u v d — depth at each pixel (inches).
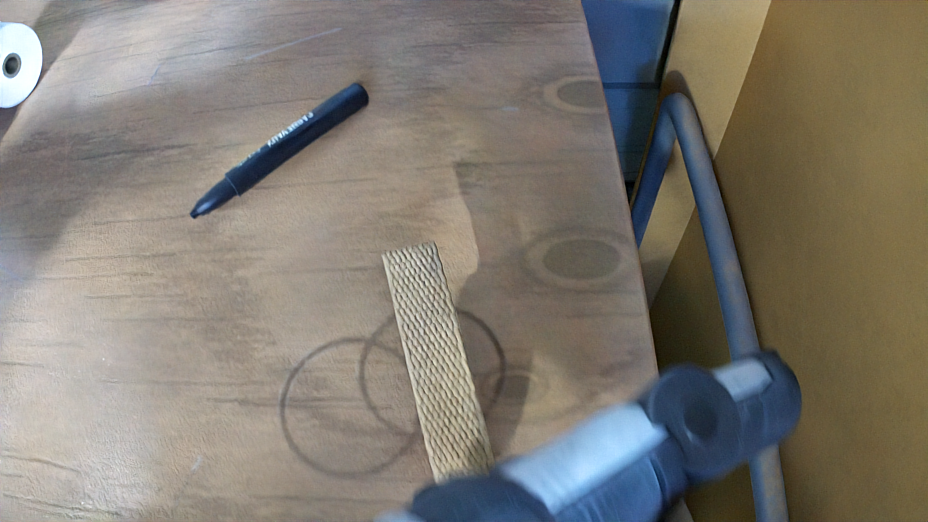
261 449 12.08
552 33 17.68
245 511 11.43
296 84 17.15
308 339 13.26
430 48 17.56
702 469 4.41
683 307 38.98
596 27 28.74
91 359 13.19
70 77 18.43
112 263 14.50
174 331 13.48
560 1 18.46
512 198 14.80
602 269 13.75
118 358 13.18
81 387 12.84
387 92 16.75
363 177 15.33
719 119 29.62
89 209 15.43
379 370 12.85
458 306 13.49
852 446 18.68
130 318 13.69
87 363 13.14
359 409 12.44
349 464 11.88
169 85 17.62
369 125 16.18
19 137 17.21
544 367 12.70
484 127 15.94
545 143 15.59
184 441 12.18
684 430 4.55
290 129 15.36
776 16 22.97
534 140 15.65
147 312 13.76
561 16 18.08
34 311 13.90
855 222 18.74
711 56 26.12
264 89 17.15
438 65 17.18
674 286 40.81
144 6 20.03
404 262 11.34
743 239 28.97
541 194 14.82
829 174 20.33
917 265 15.21
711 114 29.34
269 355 13.11
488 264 13.96
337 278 13.97
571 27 17.80
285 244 14.49
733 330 18.36
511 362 12.80
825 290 21.06
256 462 11.94
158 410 12.54
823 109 20.27
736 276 19.10
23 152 16.83
